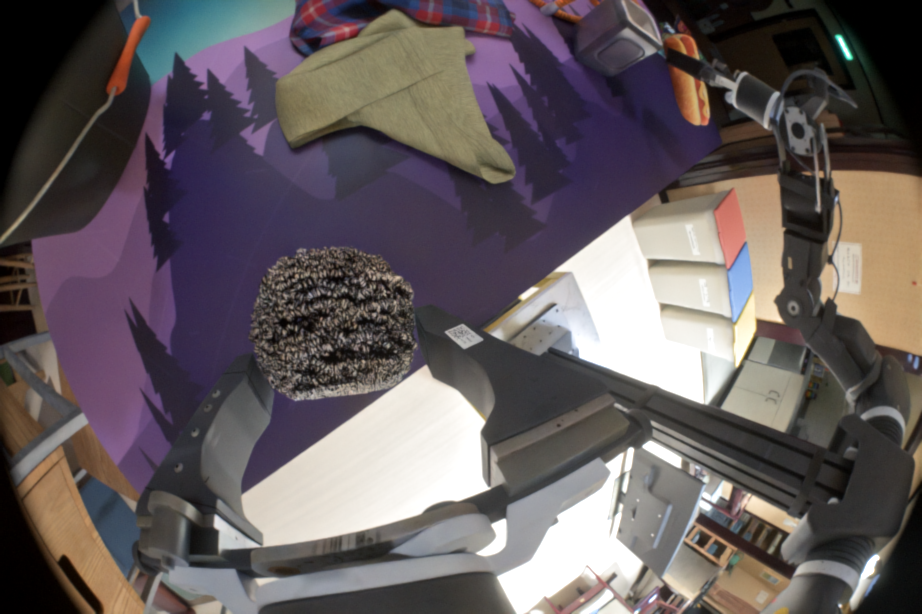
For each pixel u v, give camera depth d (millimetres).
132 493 345
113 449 155
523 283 306
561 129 298
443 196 266
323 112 201
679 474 1193
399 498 1129
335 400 258
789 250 200
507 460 69
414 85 228
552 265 316
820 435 1227
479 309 294
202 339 205
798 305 208
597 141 318
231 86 170
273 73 185
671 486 1242
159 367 187
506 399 83
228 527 50
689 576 1726
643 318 1468
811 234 165
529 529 57
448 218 271
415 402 1097
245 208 205
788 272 212
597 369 520
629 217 1344
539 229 304
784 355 1770
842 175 353
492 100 266
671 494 1237
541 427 75
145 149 143
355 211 242
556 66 284
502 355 100
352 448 1035
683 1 1507
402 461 1111
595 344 746
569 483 66
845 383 143
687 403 333
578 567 1725
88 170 75
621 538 1618
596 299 1324
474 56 250
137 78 83
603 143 321
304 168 219
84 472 248
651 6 1314
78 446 247
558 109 293
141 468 175
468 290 287
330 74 187
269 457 240
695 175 1120
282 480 948
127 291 162
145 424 180
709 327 1192
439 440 1152
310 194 225
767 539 1837
